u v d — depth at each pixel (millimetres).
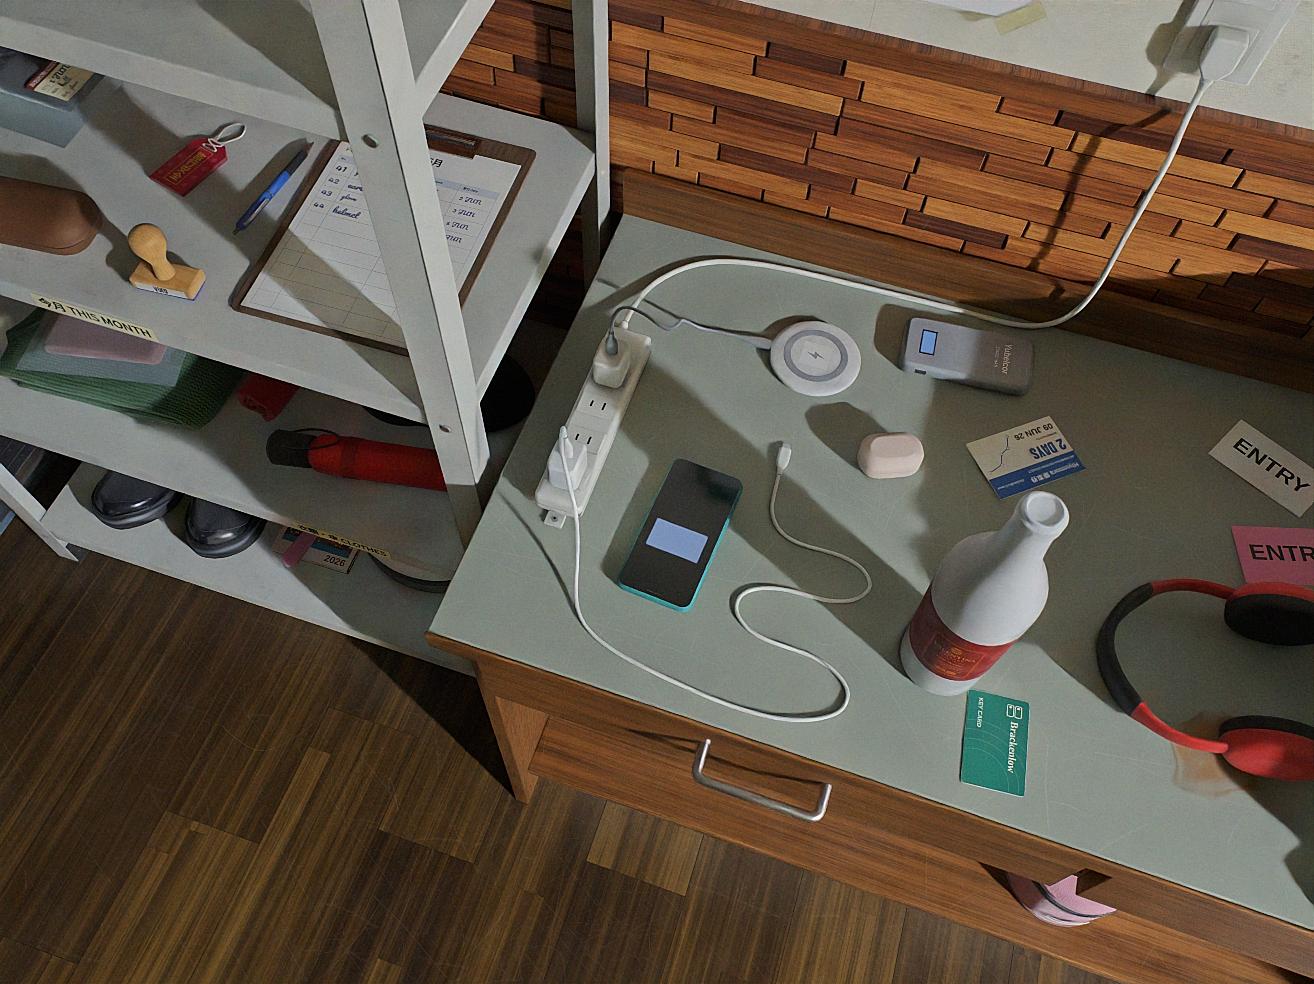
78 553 1810
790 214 1176
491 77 1175
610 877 1579
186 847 1588
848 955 1535
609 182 1234
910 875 1475
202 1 745
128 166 1132
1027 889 1421
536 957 1525
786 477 1082
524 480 1073
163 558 1704
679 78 1098
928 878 1474
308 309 1041
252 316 1041
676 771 1536
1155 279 1113
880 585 1026
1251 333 1108
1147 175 1016
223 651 1736
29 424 1397
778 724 957
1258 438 1115
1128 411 1131
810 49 1010
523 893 1566
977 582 812
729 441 1102
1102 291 1132
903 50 981
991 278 1151
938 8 953
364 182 743
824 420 1117
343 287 1055
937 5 951
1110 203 1057
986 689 977
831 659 988
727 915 1557
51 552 1815
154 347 1374
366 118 689
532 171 1144
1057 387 1144
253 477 1367
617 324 1172
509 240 1096
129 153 1141
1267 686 986
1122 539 1056
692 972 1520
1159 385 1148
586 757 1543
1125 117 966
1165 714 970
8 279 1055
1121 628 1010
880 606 1015
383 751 1662
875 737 953
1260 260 1056
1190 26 891
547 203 1122
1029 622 829
